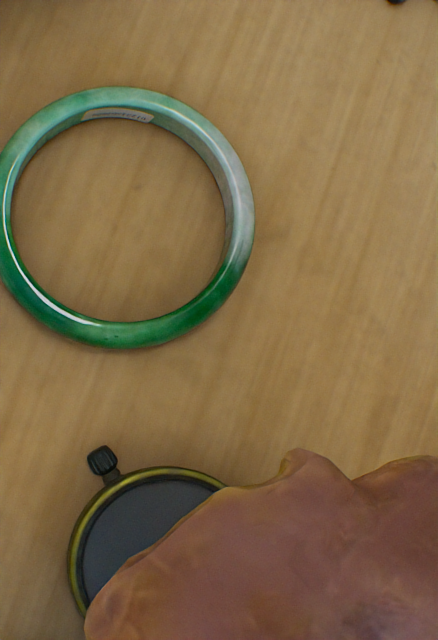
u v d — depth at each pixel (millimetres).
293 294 253
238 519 73
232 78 252
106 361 247
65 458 245
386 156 258
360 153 257
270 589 71
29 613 243
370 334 256
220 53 251
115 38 248
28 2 244
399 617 71
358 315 256
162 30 249
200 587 71
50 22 245
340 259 255
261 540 72
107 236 247
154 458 248
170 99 238
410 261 258
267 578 71
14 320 243
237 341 251
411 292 258
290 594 70
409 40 259
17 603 243
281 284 253
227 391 251
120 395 247
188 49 250
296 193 254
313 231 254
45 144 245
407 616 71
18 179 241
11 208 244
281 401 253
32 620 243
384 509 75
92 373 246
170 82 250
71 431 245
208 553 72
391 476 78
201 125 238
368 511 74
